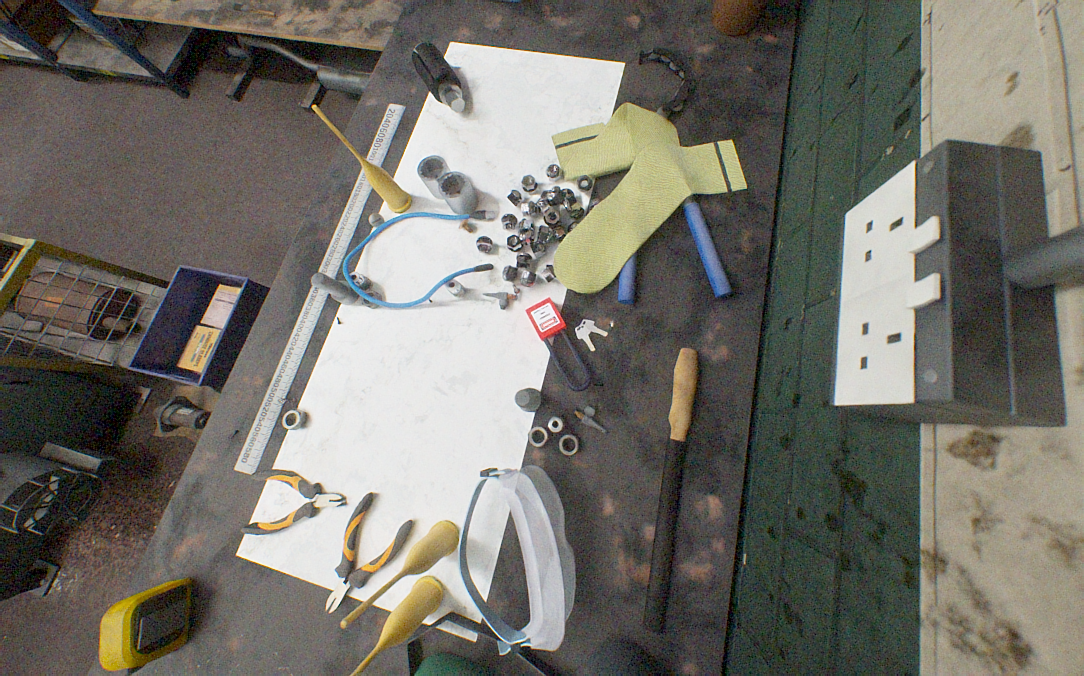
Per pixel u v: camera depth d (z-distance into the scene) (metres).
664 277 0.493
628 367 0.465
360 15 1.364
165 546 0.449
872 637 0.225
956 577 0.185
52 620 1.271
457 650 0.397
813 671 0.266
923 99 0.283
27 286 1.380
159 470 1.384
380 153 0.585
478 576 0.413
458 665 0.382
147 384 1.483
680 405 0.424
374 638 0.406
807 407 0.345
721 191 0.518
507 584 0.410
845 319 0.245
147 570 0.444
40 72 2.041
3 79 2.050
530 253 0.517
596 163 0.533
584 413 0.454
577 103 0.581
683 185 0.502
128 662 0.367
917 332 0.186
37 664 1.237
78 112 1.933
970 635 0.174
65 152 1.863
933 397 0.169
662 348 0.468
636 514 0.419
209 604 0.428
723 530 0.408
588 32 0.622
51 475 1.085
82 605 1.276
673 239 0.507
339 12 1.377
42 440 1.214
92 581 1.295
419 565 0.347
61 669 1.227
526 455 0.446
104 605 1.271
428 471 0.448
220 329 1.517
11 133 1.930
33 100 1.985
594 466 0.436
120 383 1.493
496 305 0.499
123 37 1.824
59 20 1.938
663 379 0.457
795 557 0.314
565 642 0.391
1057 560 0.149
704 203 0.518
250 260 1.604
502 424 0.456
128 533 1.330
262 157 1.755
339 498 0.439
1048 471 0.158
